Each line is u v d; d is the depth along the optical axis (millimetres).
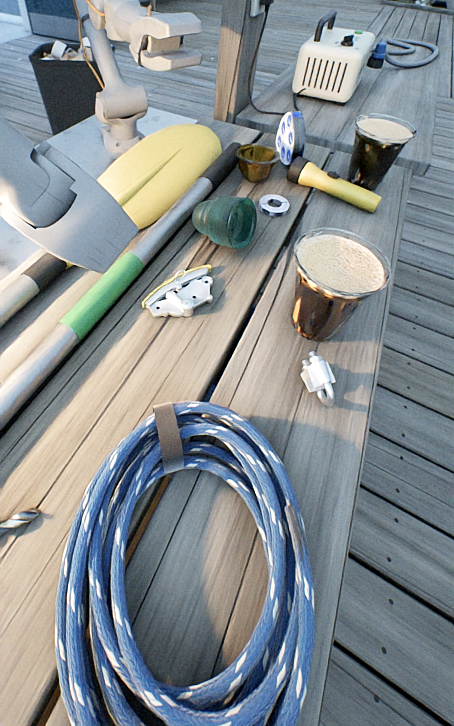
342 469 342
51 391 393
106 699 231
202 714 217
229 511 317
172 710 217
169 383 401
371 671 702
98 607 252
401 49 1519
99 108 849
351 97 1123
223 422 372
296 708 215
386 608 739
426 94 1152
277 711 234
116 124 879
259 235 585
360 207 632
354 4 5409
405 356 1155
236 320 464
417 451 956
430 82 1233
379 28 4343
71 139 957
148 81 2918
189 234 584
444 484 899
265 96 1118
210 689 228
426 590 758
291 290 502
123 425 368
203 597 278
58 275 507
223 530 308
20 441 356
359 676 672
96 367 414
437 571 780
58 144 936
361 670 678
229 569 290
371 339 447
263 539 288
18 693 242
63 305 477
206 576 286
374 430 994
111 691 231
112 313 469
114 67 864
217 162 686
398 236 588
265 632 239
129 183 633
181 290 489
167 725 234
